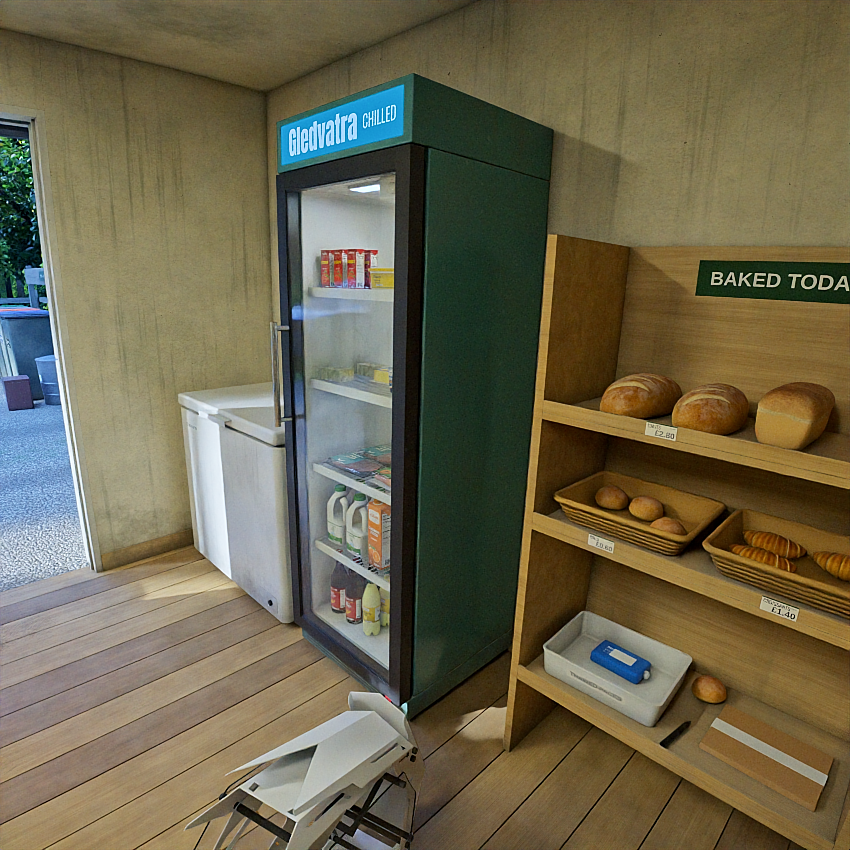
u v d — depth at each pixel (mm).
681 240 1404
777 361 1280
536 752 1627
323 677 1925
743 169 1270
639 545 1291
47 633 2084
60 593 2358
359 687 1882
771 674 1405
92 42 2013
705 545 1156
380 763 1058
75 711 1707
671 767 1239
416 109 1217
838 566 1120
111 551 2570
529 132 1517
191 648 2047
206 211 2555
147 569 2593
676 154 1372
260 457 2038
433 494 1550
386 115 1268
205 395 2495
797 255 1212
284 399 1816
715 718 1379
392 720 1247
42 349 5952
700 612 1520
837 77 1104
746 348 1325
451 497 1612
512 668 1555
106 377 2398
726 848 1321
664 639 1613
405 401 1391
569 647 1653
